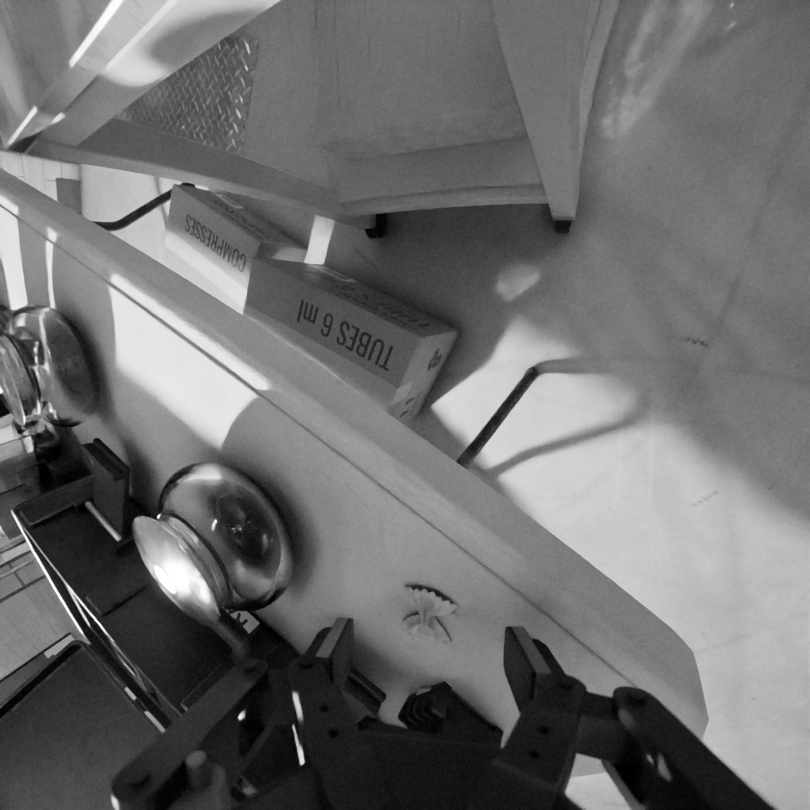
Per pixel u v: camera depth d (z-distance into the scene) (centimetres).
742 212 41.3
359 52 35.4
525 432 77.0
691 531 65.6
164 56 15.9
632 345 58.2
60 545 27.4
